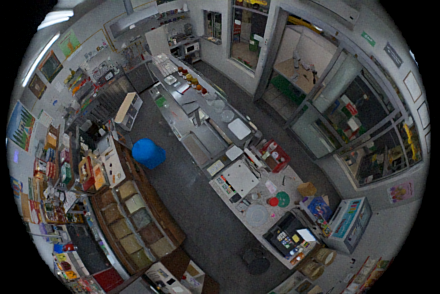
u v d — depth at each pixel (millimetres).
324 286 614
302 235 928
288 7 904
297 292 869
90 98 2129
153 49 1719
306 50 2285
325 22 715
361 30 381
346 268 597
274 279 1399
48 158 491
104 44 1645
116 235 990
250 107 2950
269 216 1261
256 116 2850
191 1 1999
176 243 1364
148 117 2875
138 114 2924
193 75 1641
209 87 1536
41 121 1092
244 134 1153
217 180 1389
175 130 1859
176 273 1029
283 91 2886
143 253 976
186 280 1156
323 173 2280
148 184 2033
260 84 2542
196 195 2197
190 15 2479
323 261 1109
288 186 1577
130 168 1956
